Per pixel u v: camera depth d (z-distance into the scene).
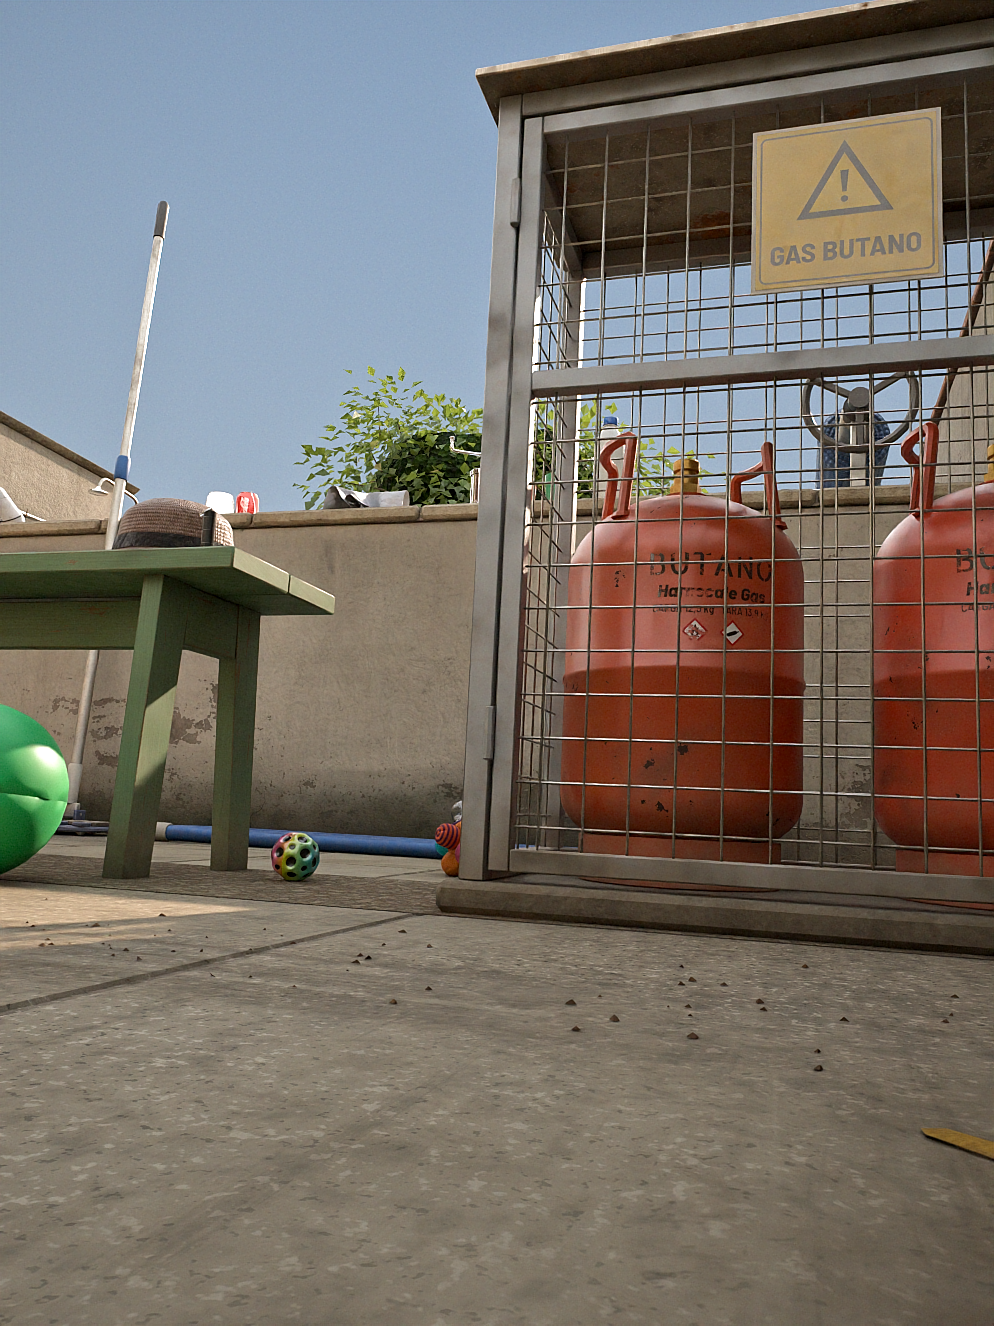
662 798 1.129
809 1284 0.251
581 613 1.241
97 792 2.807
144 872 1.372
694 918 1.028
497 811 1.126
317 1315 0.224
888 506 2.324
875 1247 0.276
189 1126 0.349
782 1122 0.387
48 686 2.908
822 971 0.799
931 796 1.084
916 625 1.126
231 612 1.580
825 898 1.116
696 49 1.171
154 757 1.392
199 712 2.754
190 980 0.625
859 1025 0.587
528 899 1.079
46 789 1.187
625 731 1.159
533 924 1.035
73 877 1.320
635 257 1.579
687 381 1.147
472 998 0.612
